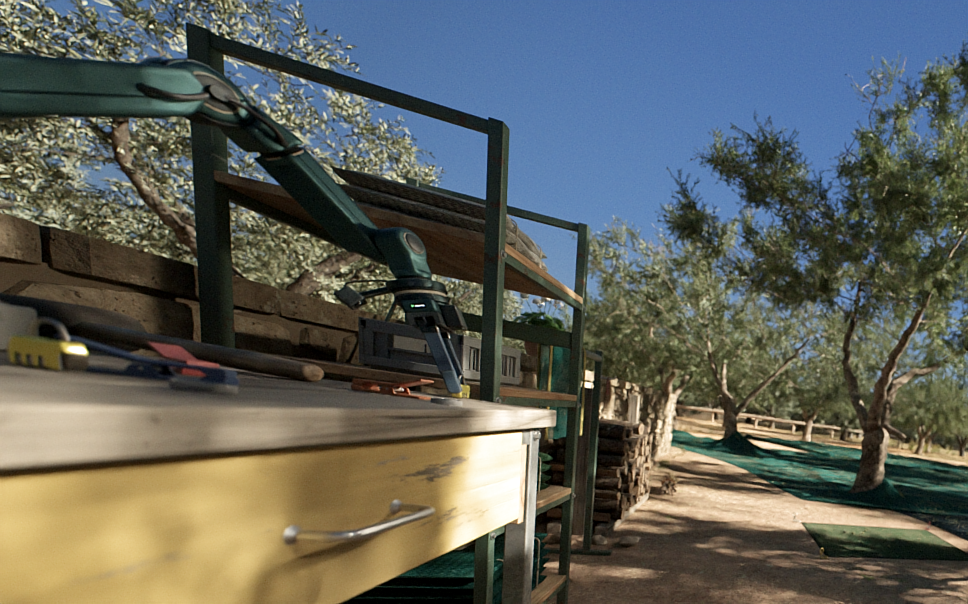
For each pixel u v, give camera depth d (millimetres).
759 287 5286
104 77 462
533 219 1506
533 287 1429
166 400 292
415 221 985
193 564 307
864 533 3861
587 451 2624
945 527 4669
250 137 561
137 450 258
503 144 1011
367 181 1031
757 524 3619
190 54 842
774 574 2523
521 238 1265
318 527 398
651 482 4734
